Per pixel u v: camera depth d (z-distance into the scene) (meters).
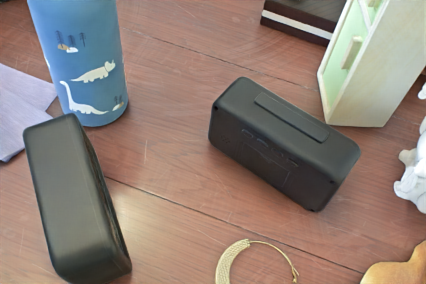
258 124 0.377
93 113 0.429
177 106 0.475
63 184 0.329
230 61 0.518
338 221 0.415
